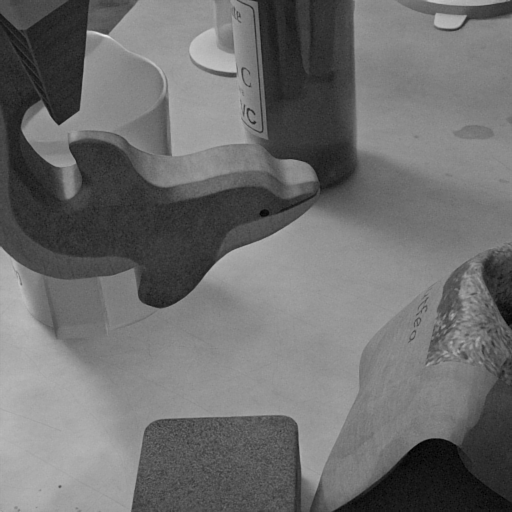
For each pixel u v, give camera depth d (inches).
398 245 27.54
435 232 27.90
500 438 19.48
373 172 29.96
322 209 28.74
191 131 31.72
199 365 24.47
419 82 33.51
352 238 27.79
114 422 23.24
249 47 27.41
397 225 28.16
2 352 24.94
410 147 30.85
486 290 20.54
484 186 29.36
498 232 27.84
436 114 32.12
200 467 20.47
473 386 19.36
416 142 31.03
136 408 23.53
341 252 27.38
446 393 19.19
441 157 30.44
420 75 33.83
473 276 20.67
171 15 37.19
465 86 33.27
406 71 34.03
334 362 24.45
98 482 22.03
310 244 27.65
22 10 12.15
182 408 23.50
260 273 26.83
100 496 21.77
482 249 27.34
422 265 26.92
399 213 28.54
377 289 26.28
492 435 19.36
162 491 20.07
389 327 22.75
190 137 31.48
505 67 34.08
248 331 25.27
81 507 21.57
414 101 32.69
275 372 24.25
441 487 21.74
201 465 20.51
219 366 24.43
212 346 24.92
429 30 36.00
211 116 32.31
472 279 20.63
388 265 26.95
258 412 23.36
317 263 27.07
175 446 20.87
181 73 34.24
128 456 22.53
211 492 20.02
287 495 19.93
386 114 32.18
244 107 28.64
